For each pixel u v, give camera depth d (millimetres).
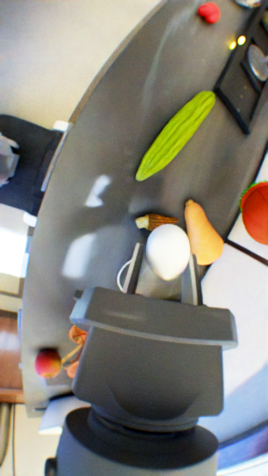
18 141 531
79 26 433
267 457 78
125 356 65
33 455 295
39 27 350
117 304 83
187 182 240
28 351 240
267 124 266
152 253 128
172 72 154
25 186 631
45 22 345
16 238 834
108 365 61
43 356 231
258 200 157
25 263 920
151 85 154
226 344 72
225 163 258
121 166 188
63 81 586
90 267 229
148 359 65
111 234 222
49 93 588
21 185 619
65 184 168
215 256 244
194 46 141
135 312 81
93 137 159
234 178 284
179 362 65
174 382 57
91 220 201
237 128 237
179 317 81
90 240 212
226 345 73
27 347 235
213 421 189
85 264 223
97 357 63
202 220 238
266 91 208
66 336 266
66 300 233
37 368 212
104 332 73
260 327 215
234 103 195
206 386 56
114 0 383
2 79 429
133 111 163
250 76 182
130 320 77
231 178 280
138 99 158
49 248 190
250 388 177
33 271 190
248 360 206
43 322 230
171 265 121
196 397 52
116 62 125
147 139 186
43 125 658
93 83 657
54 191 166
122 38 560
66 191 172
